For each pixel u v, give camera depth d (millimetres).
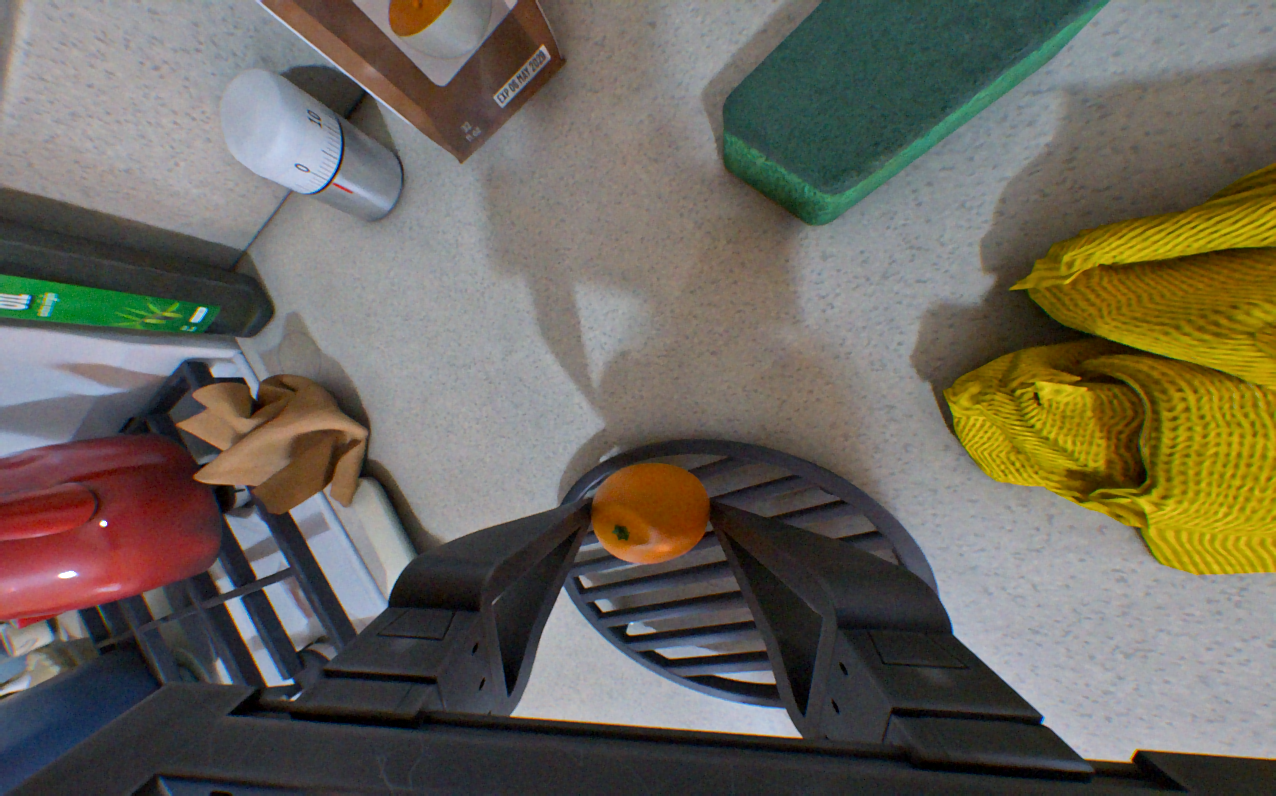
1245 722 107
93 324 210
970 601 129
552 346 180
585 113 157
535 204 172
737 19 131
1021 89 106
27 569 210
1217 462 72
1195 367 78
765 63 103
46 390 256
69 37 143
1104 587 115
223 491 305
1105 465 85
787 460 129
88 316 202
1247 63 91
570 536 111
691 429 159
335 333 243
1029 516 120
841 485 124
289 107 149
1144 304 81
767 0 126
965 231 115
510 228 179
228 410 194
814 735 60
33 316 189
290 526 261
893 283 124
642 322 161
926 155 116
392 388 230
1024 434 94
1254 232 69
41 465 231
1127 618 114
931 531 131
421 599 59
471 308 196
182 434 377
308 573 253
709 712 176
